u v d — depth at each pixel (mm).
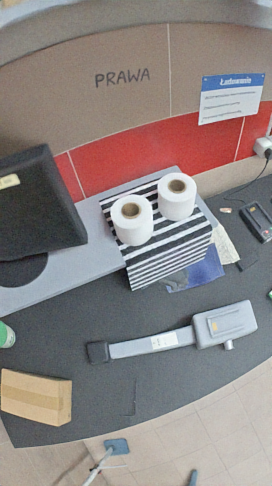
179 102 616
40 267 684
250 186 1084
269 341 762
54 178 416
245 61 537
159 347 748
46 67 398
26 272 677
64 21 321
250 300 843
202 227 709
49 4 130
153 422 1366
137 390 733
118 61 452
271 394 1353
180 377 743
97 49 408
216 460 1155
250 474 1027
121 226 622
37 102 462
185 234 702
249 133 829
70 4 288
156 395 719
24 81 402
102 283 924
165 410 690
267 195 1055
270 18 395
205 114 683
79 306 888
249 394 1385
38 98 454
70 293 914
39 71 399
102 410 703
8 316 882
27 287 667
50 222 520
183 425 1336
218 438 1250
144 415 687
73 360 794
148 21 380
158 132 687
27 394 629
